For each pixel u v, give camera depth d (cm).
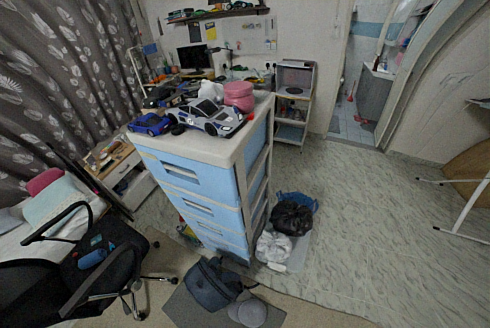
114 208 130.0
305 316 89.2
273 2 133.7
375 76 182.2
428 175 156.8
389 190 151.3
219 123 41.8
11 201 114.2
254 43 169.8
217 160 39.2
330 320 84.6
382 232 122.3
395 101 152.2
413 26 151.3
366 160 185.5
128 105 206.2
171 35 198.3
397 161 178.9
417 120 144.5
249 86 46.0
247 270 116.6
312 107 196.9
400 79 145.3
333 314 86.8
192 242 129.4
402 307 82.8
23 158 113.2
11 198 114.5
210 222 75.0
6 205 112.1
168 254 127.7
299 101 198.8
